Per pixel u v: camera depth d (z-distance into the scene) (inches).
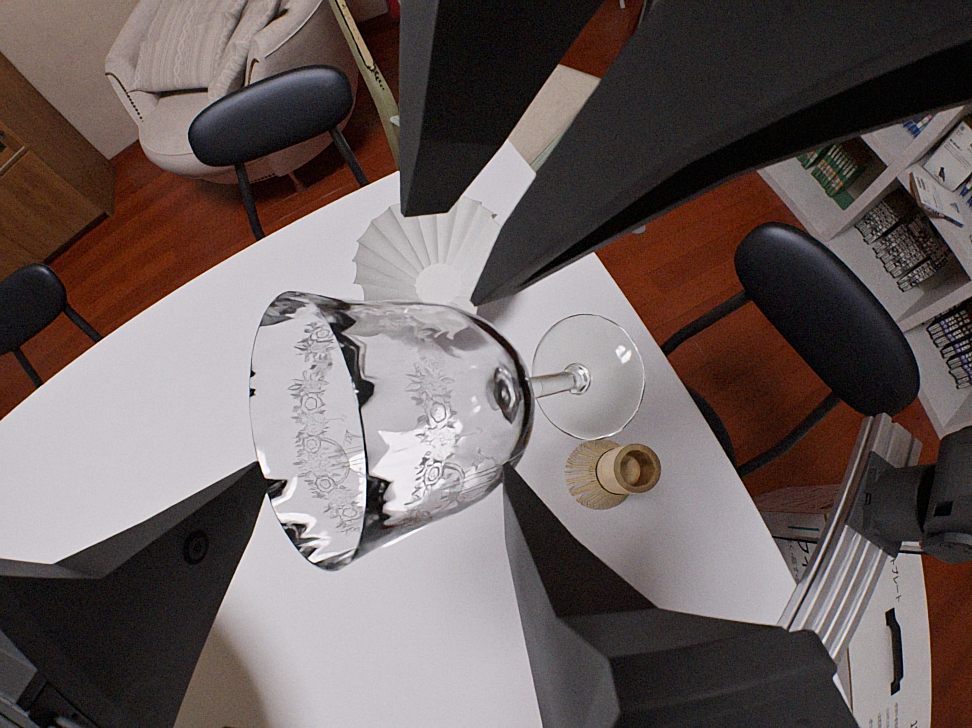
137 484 13.60
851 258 43.06
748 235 17.61
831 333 16.26
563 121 31.08
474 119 2.35
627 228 2.16
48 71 38.35
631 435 13.22
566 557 2.79
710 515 12.24
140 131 39.02
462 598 11.98
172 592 2.90
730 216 47.16
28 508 13.41
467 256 14.85
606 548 12.19
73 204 47.72
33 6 29.16
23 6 28.02
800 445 38.23
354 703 11.03
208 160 22.81
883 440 11.28
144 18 35.17
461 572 12.23
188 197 54.13
